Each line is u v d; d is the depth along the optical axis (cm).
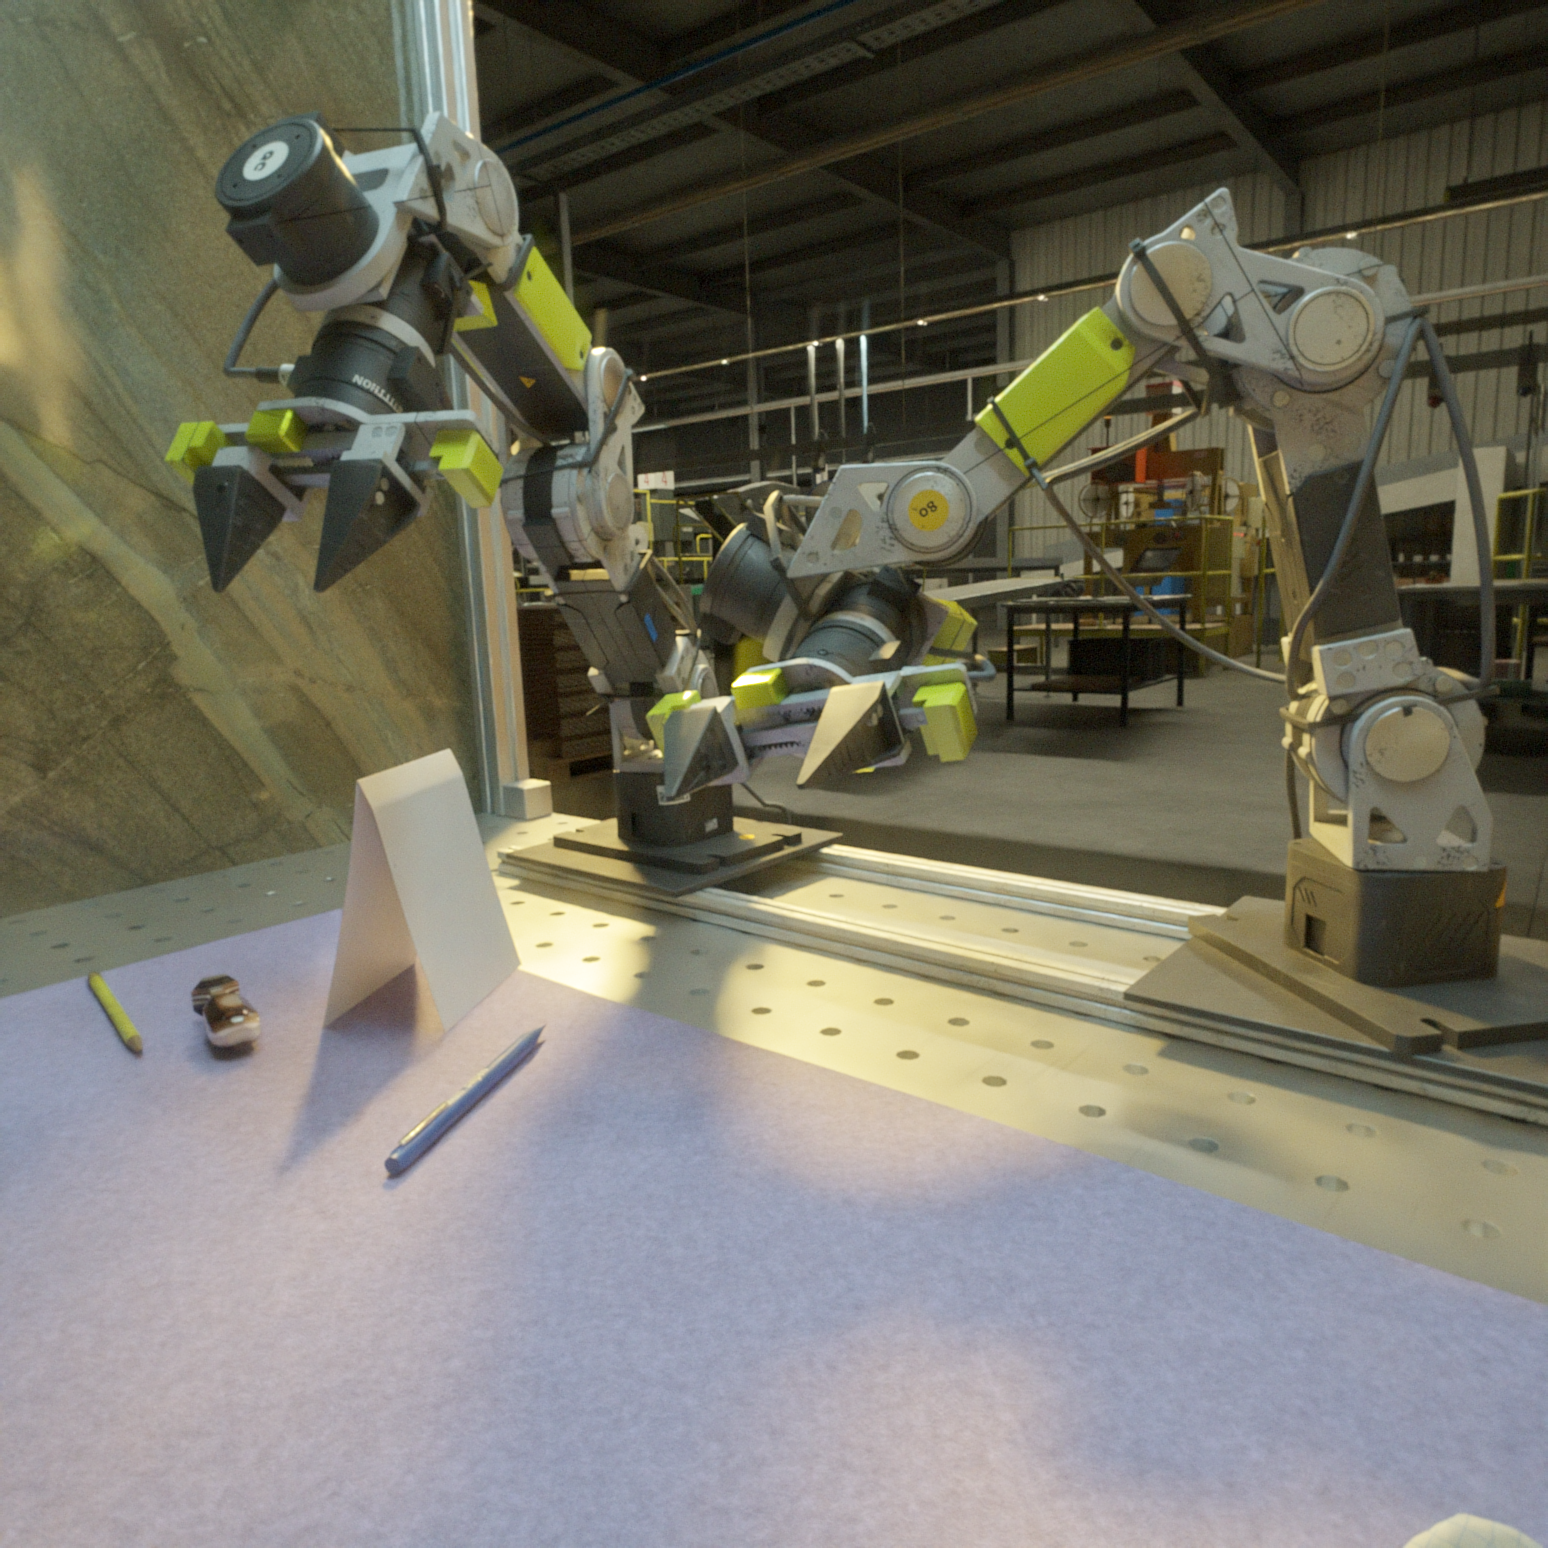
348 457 49.2
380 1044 58.1
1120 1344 33.6
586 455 70.0
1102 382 52.0
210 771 97.2
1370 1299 35.3
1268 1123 47.3
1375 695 52.4
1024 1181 42.8
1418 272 1467.2
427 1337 35.1
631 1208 42.0
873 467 54.3
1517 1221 39.7
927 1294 36.3
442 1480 29.4
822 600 57.7
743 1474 29.3
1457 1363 32.3
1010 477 54.0
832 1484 28.8
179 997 66.1
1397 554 1535.2
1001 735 670.3
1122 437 1749.2
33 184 83.3
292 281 51.6
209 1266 39.3
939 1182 43.0
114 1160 47.0
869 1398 31.8
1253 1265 37.2
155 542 92.1
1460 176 1422.4
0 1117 51.3
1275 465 52.9
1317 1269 36.9
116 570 90.0
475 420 49.7
